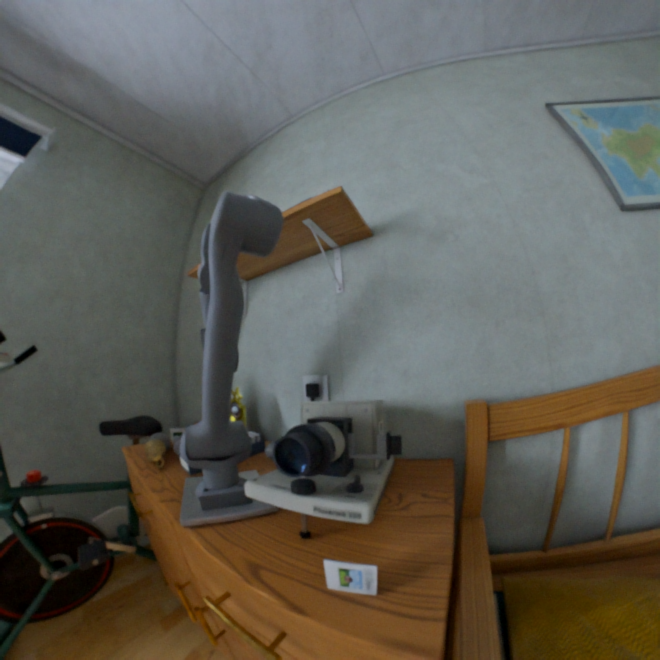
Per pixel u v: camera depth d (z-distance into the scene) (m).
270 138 1.008
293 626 0.087
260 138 1.050
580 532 0.185
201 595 0.170
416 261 0.524
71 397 0.500
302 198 0.755
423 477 0.344
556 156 0.331
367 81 0.717
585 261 0.306
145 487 0.262
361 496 0.217
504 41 0.324
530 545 0.245
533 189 0.379
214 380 0.252
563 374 0.319
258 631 0.102
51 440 0.358
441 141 0.520
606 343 0.265
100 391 0.646
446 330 0.469
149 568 0.395
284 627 0.090
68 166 0.421
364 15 0.353
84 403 0.554
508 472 0.340
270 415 0.674
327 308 0.627
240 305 0.241
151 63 0.353
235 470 0.301
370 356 0.548
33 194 0.303
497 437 0.331
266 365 0.709
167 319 1.070
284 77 0.666
